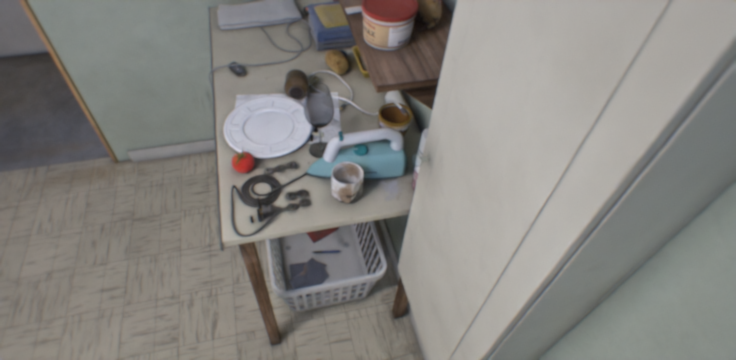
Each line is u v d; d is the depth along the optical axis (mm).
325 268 2015
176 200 2241
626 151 399
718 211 488
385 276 2001
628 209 458
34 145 2455
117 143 2288
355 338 1817
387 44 932
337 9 1670
